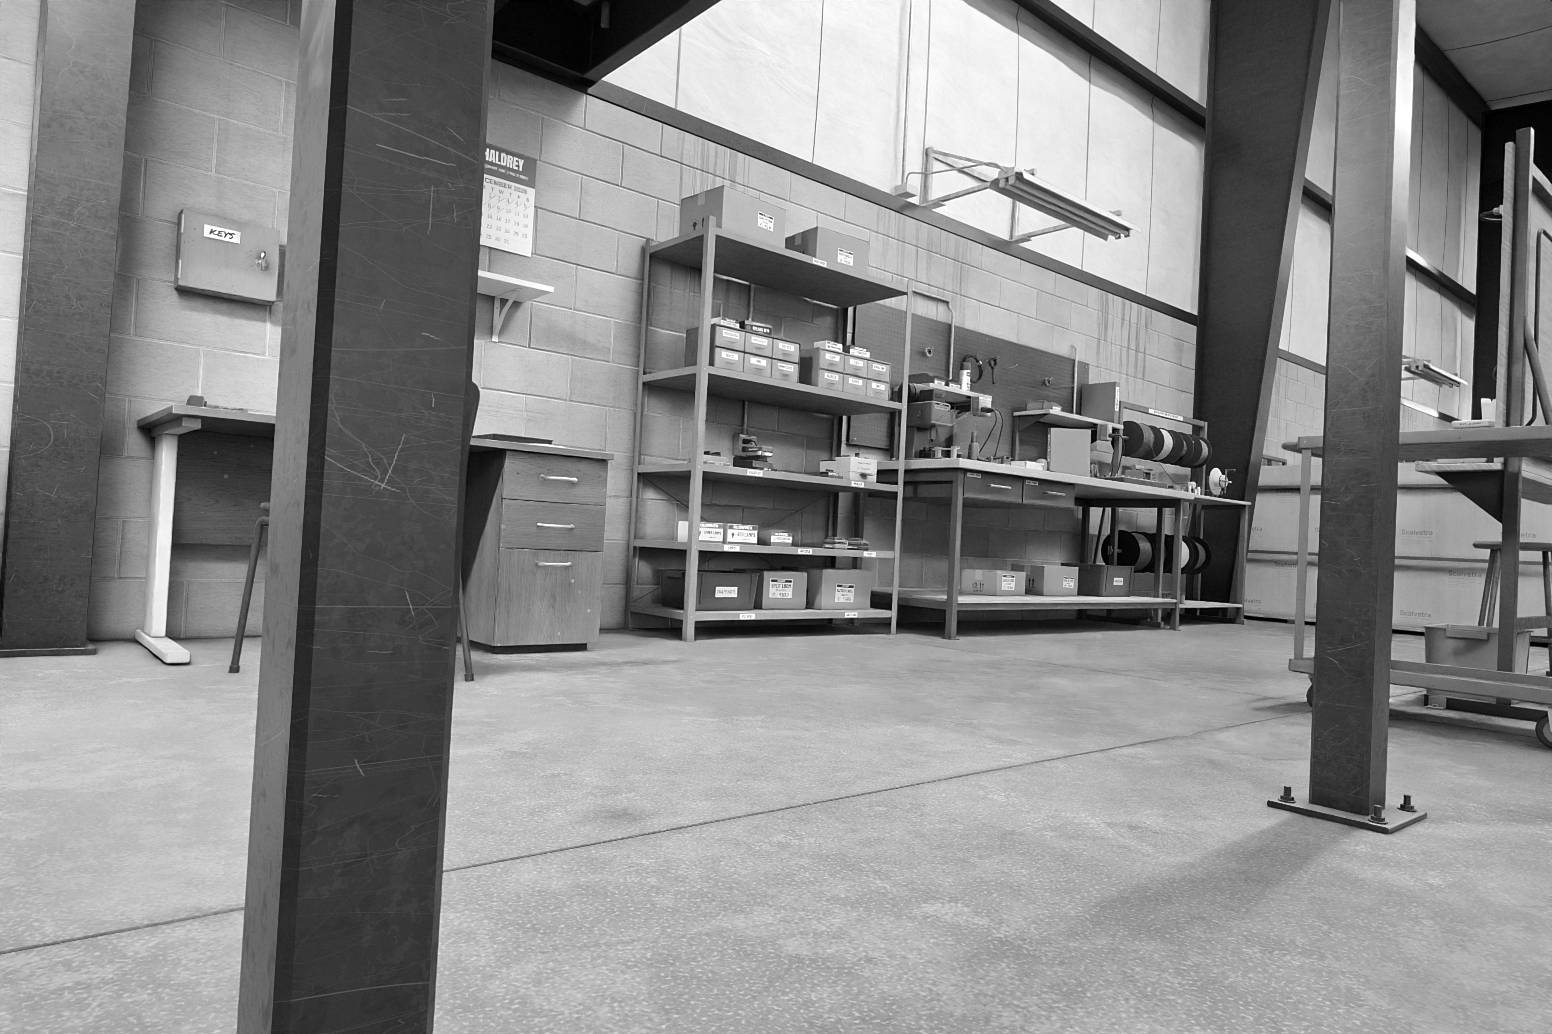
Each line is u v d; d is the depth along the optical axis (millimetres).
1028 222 6710
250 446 3320
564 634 3505
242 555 3457
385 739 609
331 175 588
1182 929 1173
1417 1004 1002
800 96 5330
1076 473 5707
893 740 2226
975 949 1082
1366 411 1748
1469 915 1273
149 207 3258
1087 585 6124
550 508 3461
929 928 1135
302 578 583
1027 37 6696
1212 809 1752
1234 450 7773
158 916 1056
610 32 4176
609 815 1520
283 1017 576
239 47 3423
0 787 1500
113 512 3208
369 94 597
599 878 1242
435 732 630
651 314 4555
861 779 1839
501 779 1703
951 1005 946
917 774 1904
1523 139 3151
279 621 613
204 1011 861
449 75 629
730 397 4811
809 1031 881
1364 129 1776
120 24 2751
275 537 632
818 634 4707
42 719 1986
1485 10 10822
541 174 4178
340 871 593
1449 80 12155
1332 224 1814
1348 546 1759
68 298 2753
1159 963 1070
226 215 3406
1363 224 1769
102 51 2733
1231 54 7967
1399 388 1783
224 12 3394
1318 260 9952
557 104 4221
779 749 2066
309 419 585
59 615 2831
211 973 932
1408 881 1400
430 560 626
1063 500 5416
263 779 622
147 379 3263
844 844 1436
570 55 4240
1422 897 1334
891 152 5827
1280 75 7655
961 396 5638
